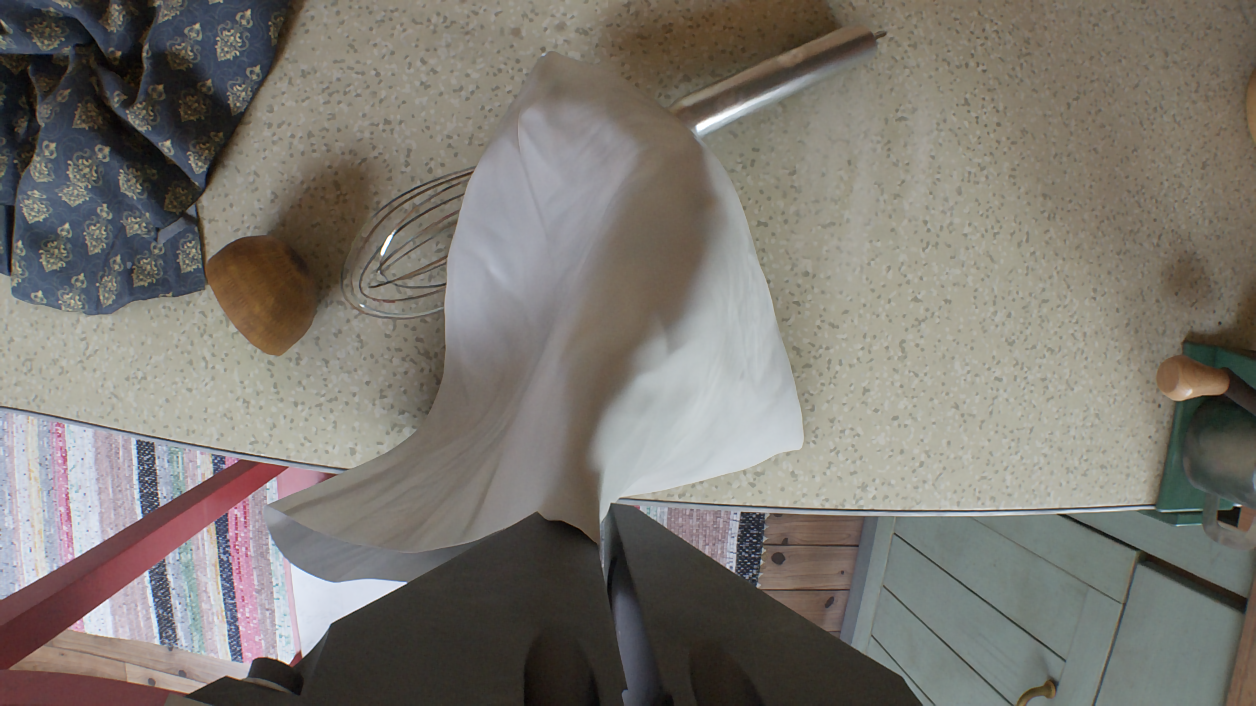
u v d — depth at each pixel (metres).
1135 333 0.360
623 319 0.138
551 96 0.254
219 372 0.316
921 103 0.338
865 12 0.332
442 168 0.320
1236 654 0.399
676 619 0.083
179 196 0.298
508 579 0.084
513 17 0.318
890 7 0.333
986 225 0.345
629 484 0.142
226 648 1.184
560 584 0.086
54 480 1.128
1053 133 0.346
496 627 0.073
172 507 0.631
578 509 0.103
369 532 0.184
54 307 0.299
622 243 0.169
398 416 0.325
